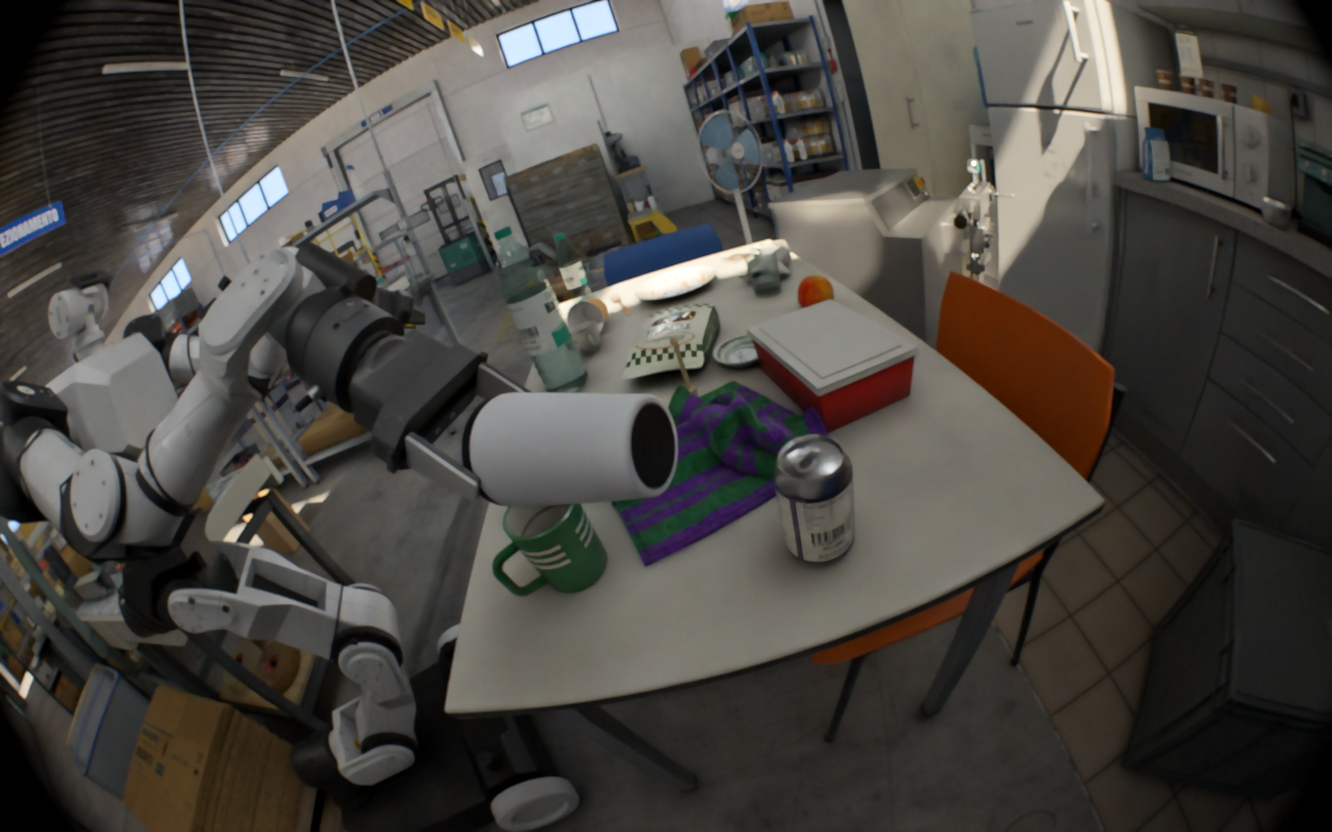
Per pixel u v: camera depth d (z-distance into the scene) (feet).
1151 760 1.167
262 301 0.826
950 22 4.583
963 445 1.497
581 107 19.370
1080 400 1.463
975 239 4.125
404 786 2.314
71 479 0.434
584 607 1.403
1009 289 4.867
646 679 1.136
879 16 5.000
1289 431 1.217
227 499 2.830
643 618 1.316
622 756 1.897
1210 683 0.940
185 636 1.833
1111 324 3.317
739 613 1.246
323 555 4.039
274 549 6.548
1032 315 1.728
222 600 1.404
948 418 1.637
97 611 1.866
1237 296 1.614
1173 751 1.030
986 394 1.672
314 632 1.841
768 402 2.052
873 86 6.282
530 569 1.605
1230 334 1.785
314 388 0.921
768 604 1.243
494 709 1.133
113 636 1.852
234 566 1.766
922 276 3.929
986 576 1.087
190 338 1.609
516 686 1.189
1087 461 1.422
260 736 2.144
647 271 5.056
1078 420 1.485
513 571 1.616
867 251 4.194
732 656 1.134
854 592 1.186
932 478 1.428
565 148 20.393
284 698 2.646
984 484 1.323
